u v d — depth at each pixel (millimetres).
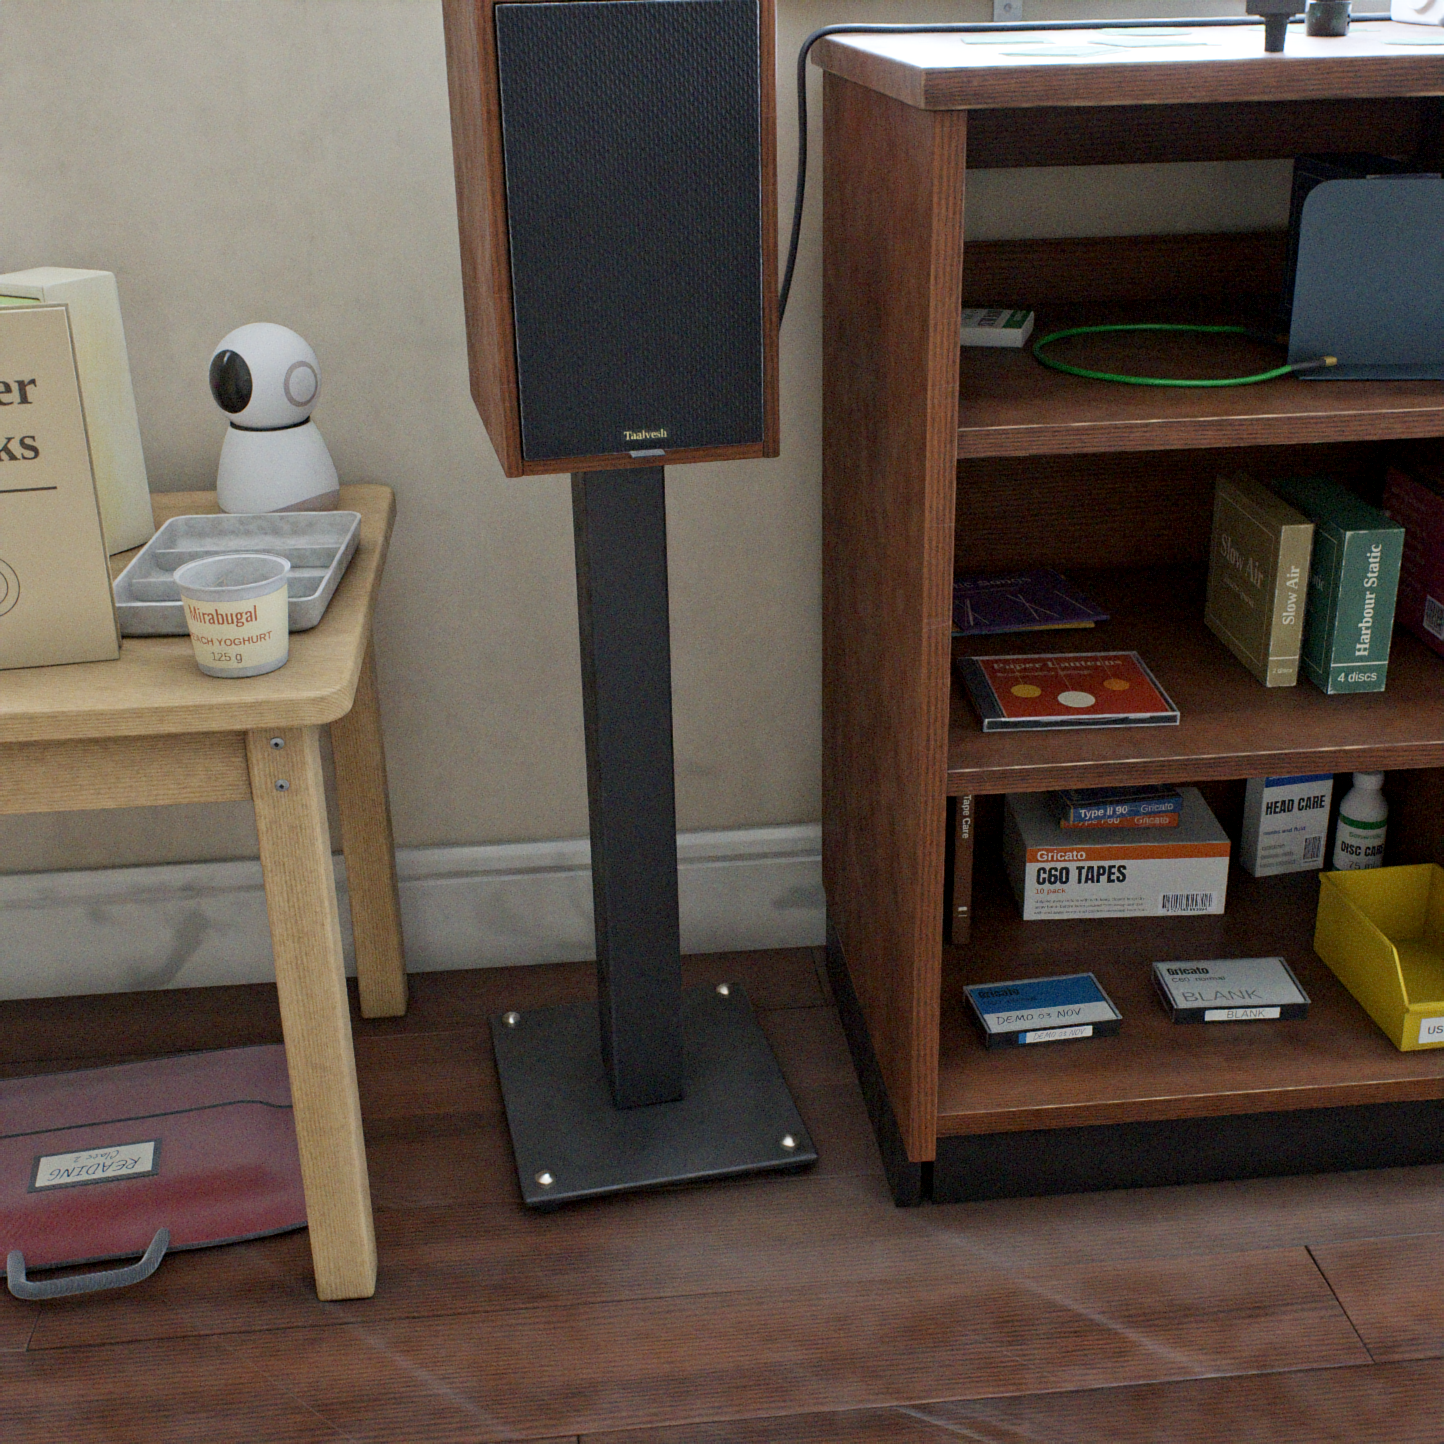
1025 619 1507
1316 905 1644
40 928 1740
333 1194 1324
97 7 1455
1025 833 1626
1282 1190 1462
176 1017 1731
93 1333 1336
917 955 1305
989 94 1075
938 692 1228
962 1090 1390
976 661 1447
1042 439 1174
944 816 1265
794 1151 1485
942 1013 1490
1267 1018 1470
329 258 1546
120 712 1136
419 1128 1561
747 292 1210
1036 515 1652
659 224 1180
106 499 1398
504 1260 1402
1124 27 1437
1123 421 1176
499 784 1747
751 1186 1480
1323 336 1300
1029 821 1648
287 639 1191
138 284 1539
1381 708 1344
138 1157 1478
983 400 1235
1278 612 1362
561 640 1697
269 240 1535
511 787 1749
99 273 1363
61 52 1465
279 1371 1297
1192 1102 1381
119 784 1197
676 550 1675
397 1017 1724
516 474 1227
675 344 1212
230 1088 1570
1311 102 1536
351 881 1662
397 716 1710
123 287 1538
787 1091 1562
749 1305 1350
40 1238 1409
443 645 1688
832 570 1597
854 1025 1618
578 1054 1621
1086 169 1580
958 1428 1235
